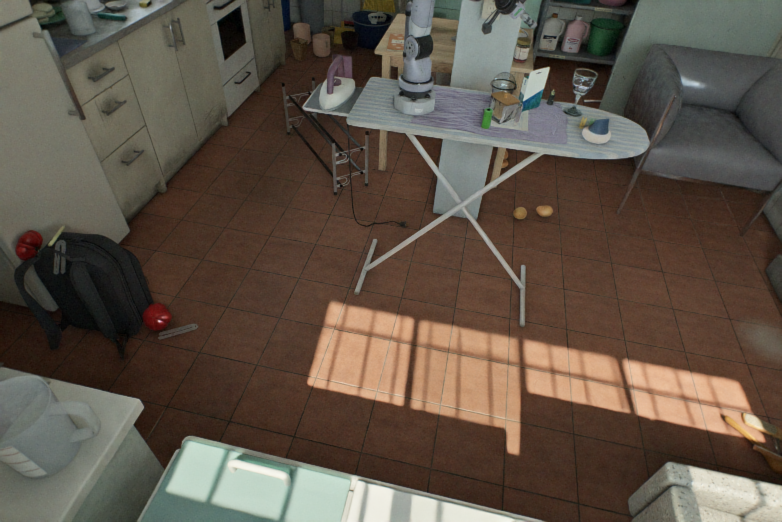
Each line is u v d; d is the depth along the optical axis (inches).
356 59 165.08
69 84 71.79
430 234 100.45
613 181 117.43
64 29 82.41
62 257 67.02
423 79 62.84
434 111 66.24
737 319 86.91
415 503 31.90
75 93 77.67
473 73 83.03
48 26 83.11
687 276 94.44
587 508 62.48
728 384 76.92
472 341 81.02
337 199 107.82
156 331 79.92
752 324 86.20
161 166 103.10
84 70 78.61
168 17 96.69
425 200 108.86
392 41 98.47
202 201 105.37
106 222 87.94
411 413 71.12
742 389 76.36
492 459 66.63
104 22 85.54
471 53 80.84
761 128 95.85
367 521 30.99
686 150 95.48
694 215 108.83
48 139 72.68
